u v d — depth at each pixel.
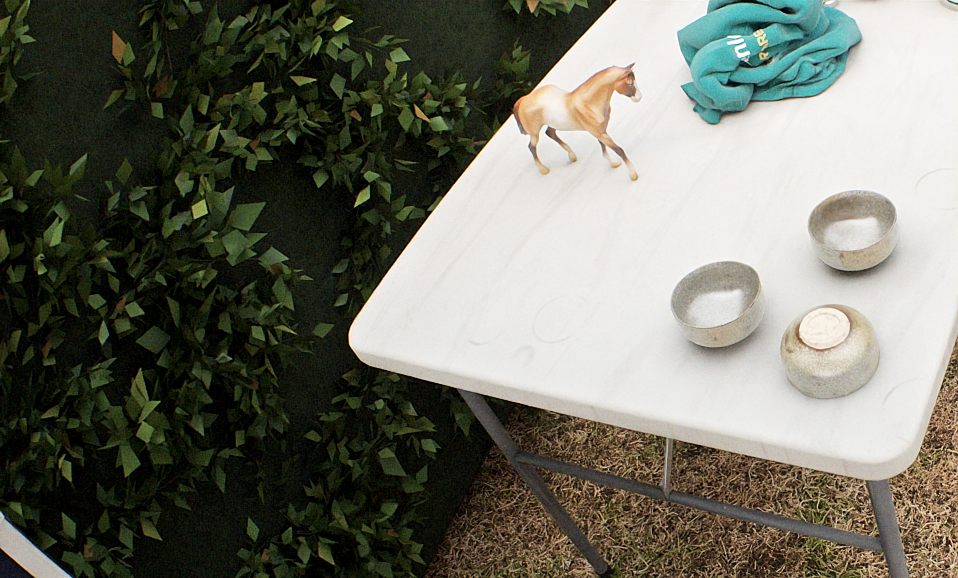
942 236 0.956
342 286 1.247
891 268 0.936
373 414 1.301
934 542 1.572
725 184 1.056
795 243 0.977
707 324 0.908
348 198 1.259
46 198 0.694
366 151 1.235
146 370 0.889
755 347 0.894
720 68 1.089
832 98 1.137
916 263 0.937
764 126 1.118
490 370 0.923
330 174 1.209
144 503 0.870
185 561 1.003
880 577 1.540
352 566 1.301
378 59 1.247
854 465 0.810
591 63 1.293
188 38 0.865
